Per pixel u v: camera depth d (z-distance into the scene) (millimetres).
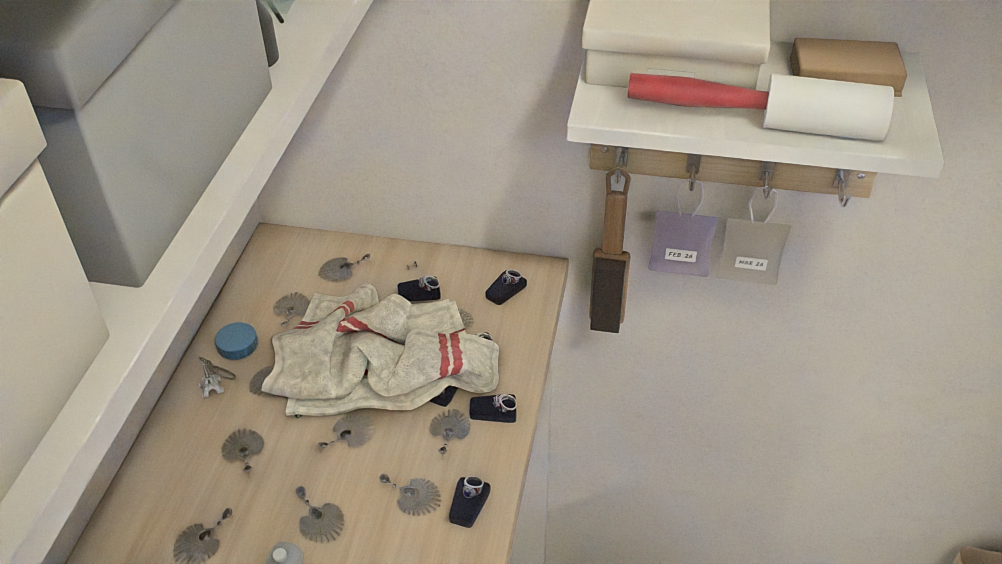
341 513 946
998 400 1253
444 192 1188
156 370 1041
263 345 1107
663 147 871
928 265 1129
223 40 612
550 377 1339
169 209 570
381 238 1238
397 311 1064
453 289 1170
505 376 1071
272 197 1245
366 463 988
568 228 1190
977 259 1111
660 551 1626
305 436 1014
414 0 1019
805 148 846
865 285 1166
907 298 1168
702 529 1562
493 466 985
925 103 893
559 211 1175
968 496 1390
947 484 1381
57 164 496
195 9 572
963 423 1293
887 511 1446
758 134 860
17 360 447
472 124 1112
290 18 771
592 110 889
